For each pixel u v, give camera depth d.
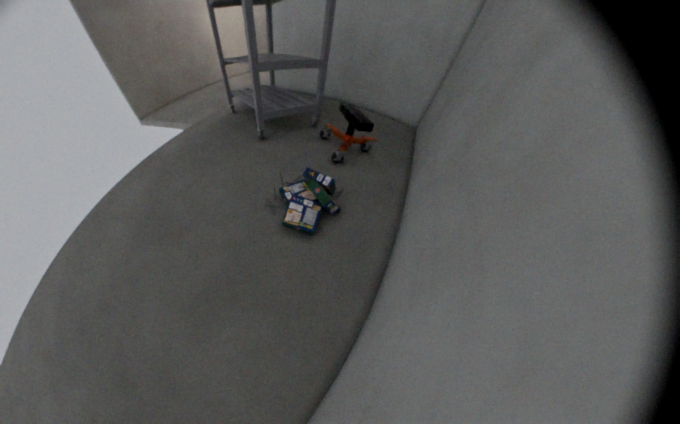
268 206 0.667
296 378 0.421
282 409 0.383
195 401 0.387
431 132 0.620
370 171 0.764
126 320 0.483
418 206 0.496
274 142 0.877
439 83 0.656
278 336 0.472
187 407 0.377
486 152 0.198
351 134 0.724
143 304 0.509
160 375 0.413
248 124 1.005
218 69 1.751
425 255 0.335
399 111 1.029
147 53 0.931
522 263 0.098
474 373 0.104
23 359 0.340
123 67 0.860
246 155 0.827
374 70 0.854
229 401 0.392
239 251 0.587
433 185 0.429
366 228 0.617
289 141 0.879
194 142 0.940
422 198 0.485
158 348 0.449
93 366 0.398
